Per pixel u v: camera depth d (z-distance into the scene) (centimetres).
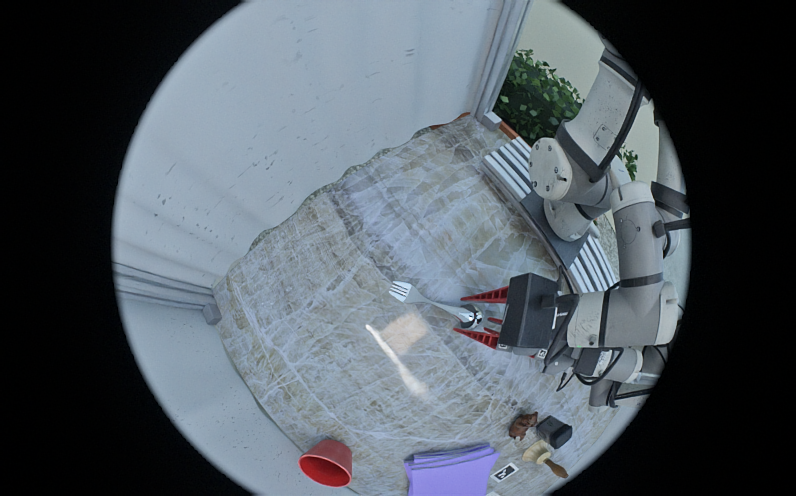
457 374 35.4
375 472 27.5
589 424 27.1
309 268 40.3
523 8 14.5
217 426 15.8
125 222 9.3
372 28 18.0
